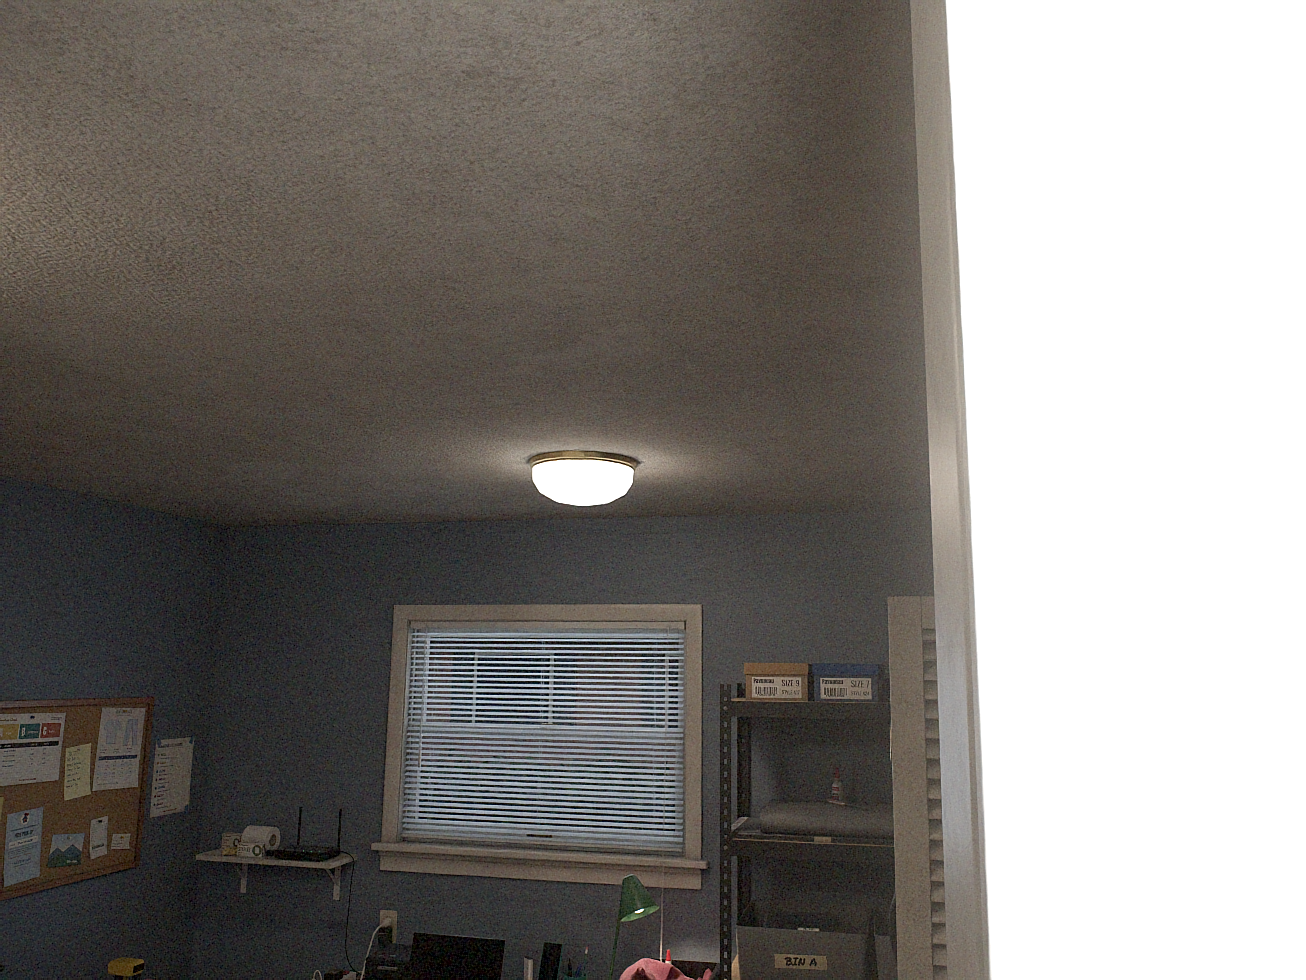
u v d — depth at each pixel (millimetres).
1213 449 69
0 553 3089
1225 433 68
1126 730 67
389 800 3796
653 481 3084
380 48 943
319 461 2843
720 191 1220
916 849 1623
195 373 2001
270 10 889
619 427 2407
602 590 3771
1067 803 67
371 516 3861
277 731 3965
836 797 3323
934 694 1660
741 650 3616
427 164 1162
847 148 1115
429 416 2323
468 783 3758
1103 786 67
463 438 2540
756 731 3554
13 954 3083
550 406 2223
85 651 3412
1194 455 69
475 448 2653
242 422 2399
